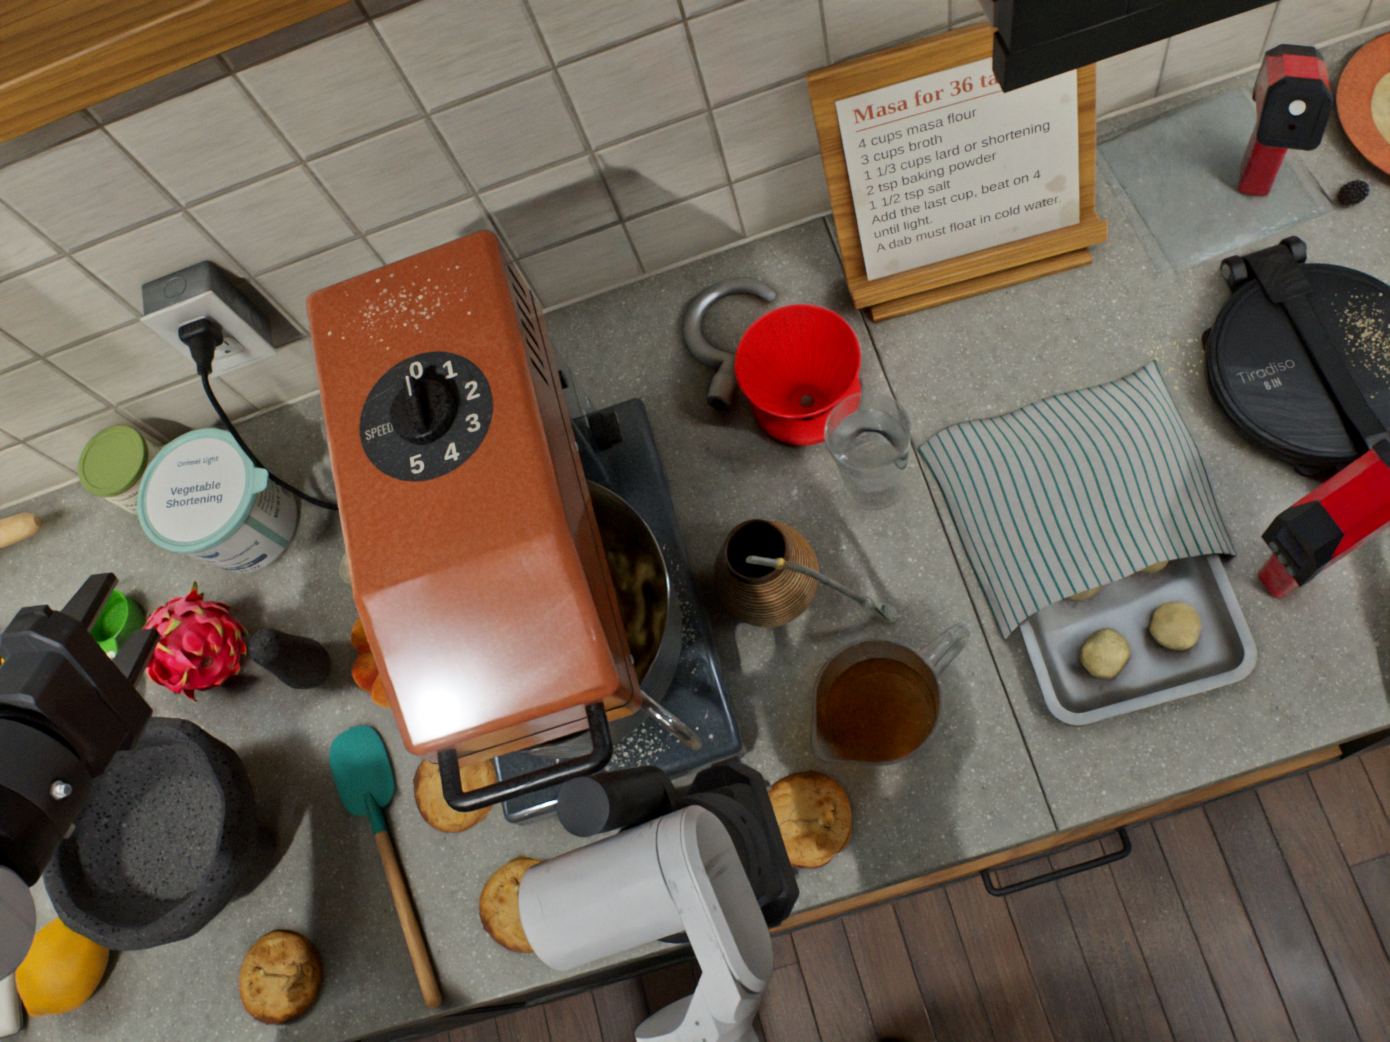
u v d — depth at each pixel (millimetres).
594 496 952
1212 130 1172
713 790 831
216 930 1096
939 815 1003
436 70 921
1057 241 1119
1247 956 1702
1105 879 1779
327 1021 1046
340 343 835
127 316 1084
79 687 756
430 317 827
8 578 1281
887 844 1003
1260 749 968
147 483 1159
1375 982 1654
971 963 1777
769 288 1193
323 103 920
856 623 1074
